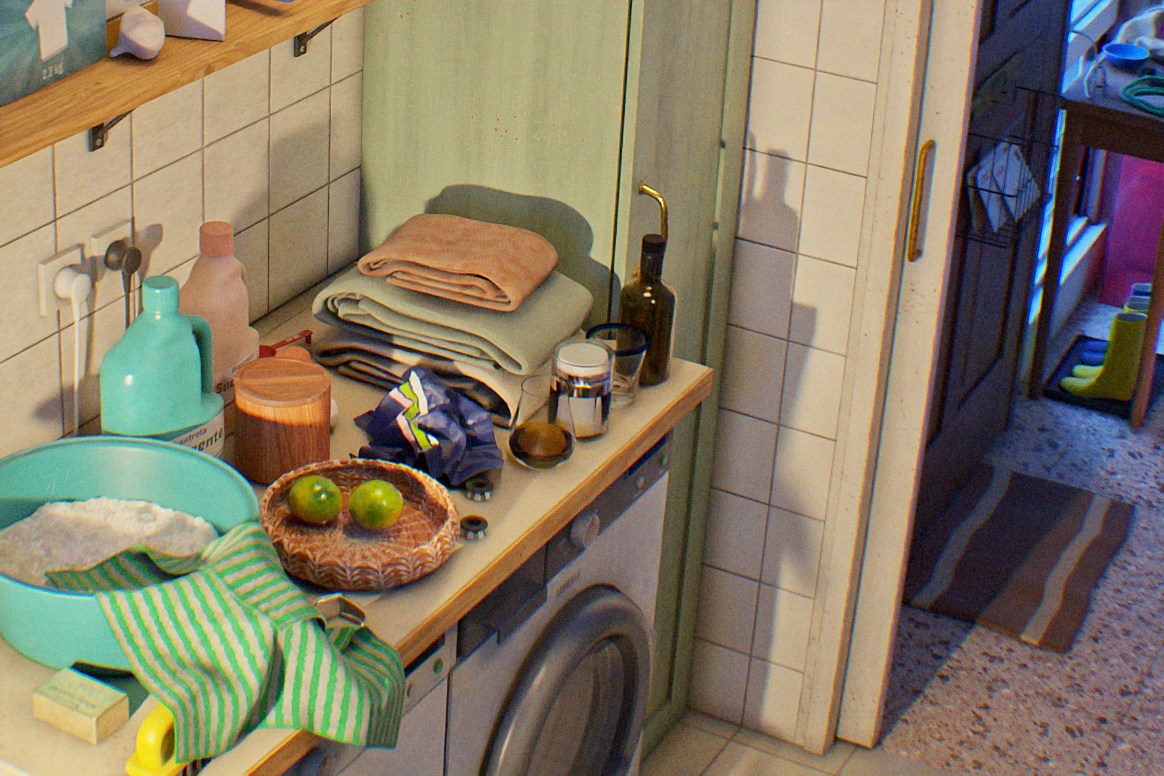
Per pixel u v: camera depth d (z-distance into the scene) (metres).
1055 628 3.912
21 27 2.280
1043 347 4.768
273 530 2.460
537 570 2.729
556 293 2.926
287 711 2.190
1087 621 3.951
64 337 2.704
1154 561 4.152
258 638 2.164
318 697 2.200
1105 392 4.774
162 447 2.472
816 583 3.493
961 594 4.035
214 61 2.454
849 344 3.356
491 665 2.677
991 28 3.920
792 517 3.485
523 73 3.052
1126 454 4.573
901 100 3.196
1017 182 4.071
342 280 2.917
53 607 2.200
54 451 2.455
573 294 2.939
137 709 2.196
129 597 2.171
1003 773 3.506
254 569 2.240
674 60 3.071
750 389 3.469
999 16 3.926
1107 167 5.453
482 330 2.801
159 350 2.494
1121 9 5.243
